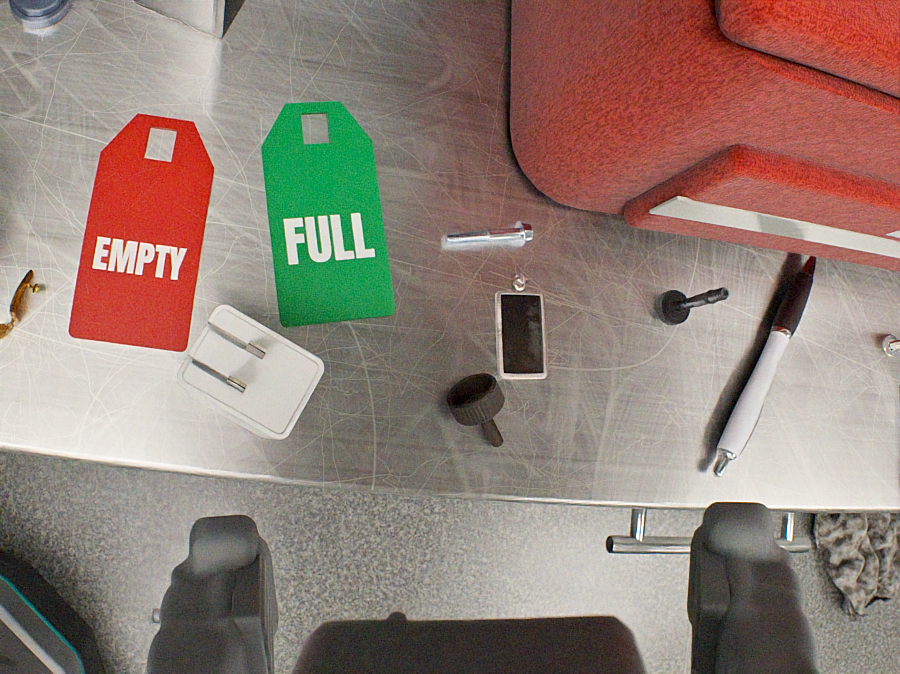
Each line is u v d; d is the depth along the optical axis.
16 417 0.287
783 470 0.392
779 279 0.406
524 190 0.366
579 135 0.309
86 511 1.088
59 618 0.946
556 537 1.305
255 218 0.327
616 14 0.263
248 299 0.322
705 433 0.379
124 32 0.319
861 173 0.294
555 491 0.351
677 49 0.237
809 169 0.282
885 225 0.322
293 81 0.340
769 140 0.270
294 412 0.254
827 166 0.287
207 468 0.308
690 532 1.385
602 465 0.360
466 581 1.249
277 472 0.316
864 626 1.491
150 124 0.316
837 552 1.423
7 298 0.291
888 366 0.425
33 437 0.288
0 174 0.296
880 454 0.415
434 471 0.336
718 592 0.139
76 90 0.310
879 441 0.416
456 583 1.243
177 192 0.316
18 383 0.289
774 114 0.248
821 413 0.404
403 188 0.349
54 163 0.303
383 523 1.222
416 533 1.235
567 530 1.313
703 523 0.165
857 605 1.400
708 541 0.159
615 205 0.359
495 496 0.343
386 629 0.070
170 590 0.152
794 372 0.402
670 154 0.292
